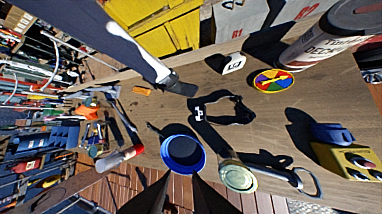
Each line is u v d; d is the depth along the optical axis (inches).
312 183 7.31
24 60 83.20
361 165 5.59
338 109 7.45
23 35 64.66
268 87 9.00
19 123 162.42
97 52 90.85
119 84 18.60
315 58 6.80
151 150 13.27
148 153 13.37
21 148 53.07
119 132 16.31
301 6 24.62
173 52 38.39
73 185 43.49
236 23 28.43
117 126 16.76
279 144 8.39
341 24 4.80
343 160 6.00
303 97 8.32
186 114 12.21
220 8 30.85
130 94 16.90
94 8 2.51
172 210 40.01
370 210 6.20
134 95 16.46
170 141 12.31
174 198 41.01
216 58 11.96
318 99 7.95
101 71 82.03
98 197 58.03
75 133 20.41
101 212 55.04
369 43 30.21
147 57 4.85
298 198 7.45
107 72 78.14
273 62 9.52
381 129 6.56
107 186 56.78
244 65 10.58
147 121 14.41
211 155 10.30
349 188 6.64
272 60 9.66
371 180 5.50
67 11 2.32
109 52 3.73
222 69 10.05
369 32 4.40
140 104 15.56
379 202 6.12
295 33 8.89
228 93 10.72
